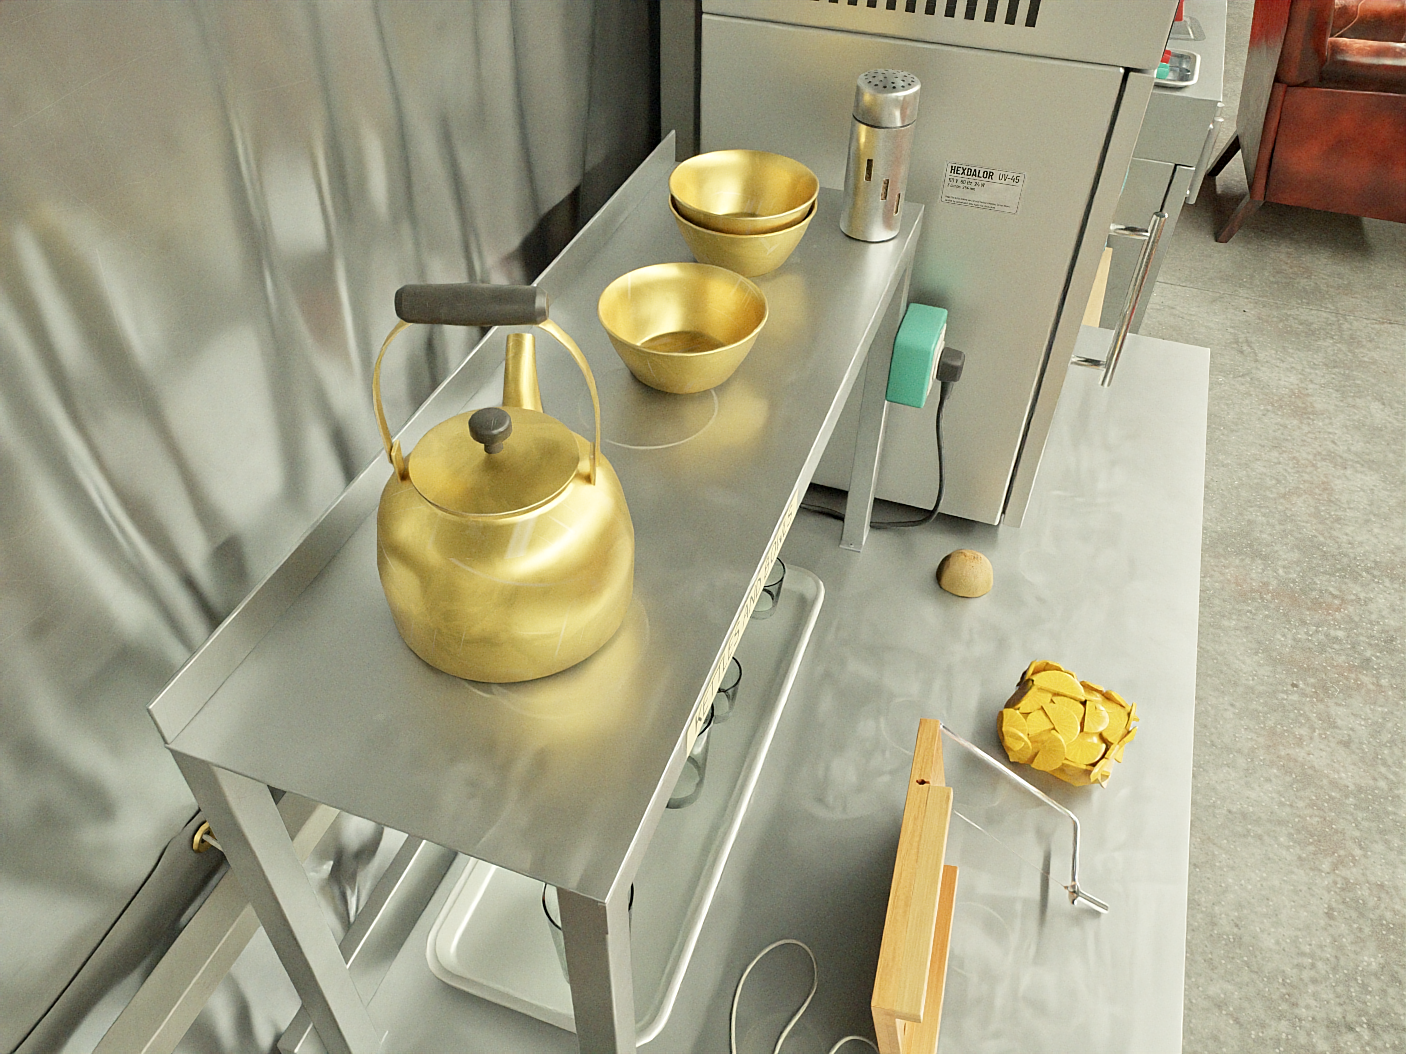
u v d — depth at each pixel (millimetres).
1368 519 2518
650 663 580
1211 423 2774
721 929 888
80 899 651
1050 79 896
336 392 794
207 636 721
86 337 566
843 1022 835
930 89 933
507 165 929
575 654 567
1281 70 3026
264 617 586
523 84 943
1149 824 963
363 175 755
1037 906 906
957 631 1124
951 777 996
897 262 887
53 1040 651
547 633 543
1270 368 2951
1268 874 1866
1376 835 1923
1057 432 1366
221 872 760
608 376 768
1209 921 1803
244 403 684
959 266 1028
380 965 843
